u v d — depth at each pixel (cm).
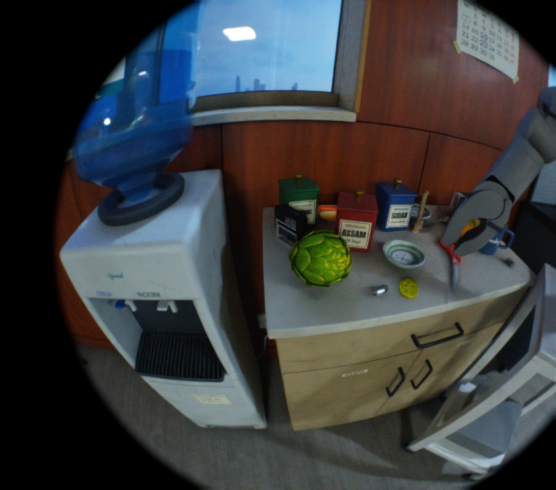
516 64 56.8
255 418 71.0
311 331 38.7
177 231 31.5
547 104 22.0
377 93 60.3
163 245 29.2
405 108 64.2
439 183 81.6
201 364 48.8
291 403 58.6
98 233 28.7
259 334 104.9
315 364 47.2
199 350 53.7
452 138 72.5
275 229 60.4
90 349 84.9
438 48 53.4
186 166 59.5
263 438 79.2
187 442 67.3
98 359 82.7
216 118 52.8
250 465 66.5
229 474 60.1
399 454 76.1
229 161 62.3
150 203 33.3
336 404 65.6
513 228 106.3
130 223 31.8
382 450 78.3
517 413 60.2
